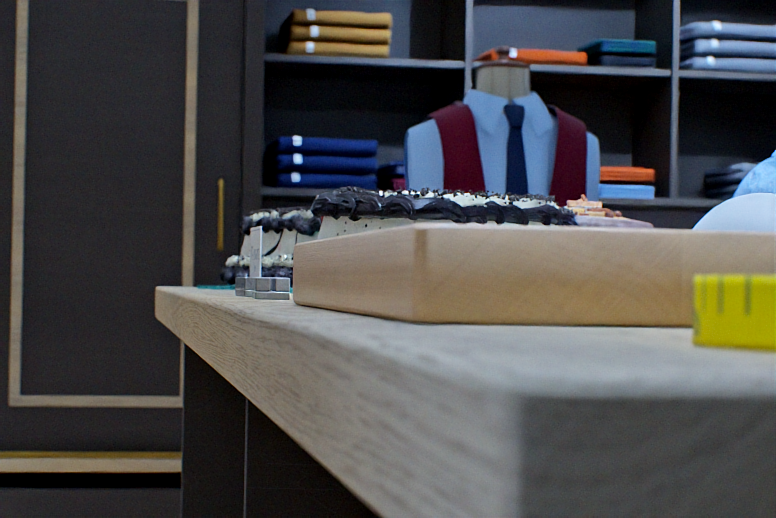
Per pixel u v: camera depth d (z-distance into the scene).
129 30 4.058
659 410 0.266
